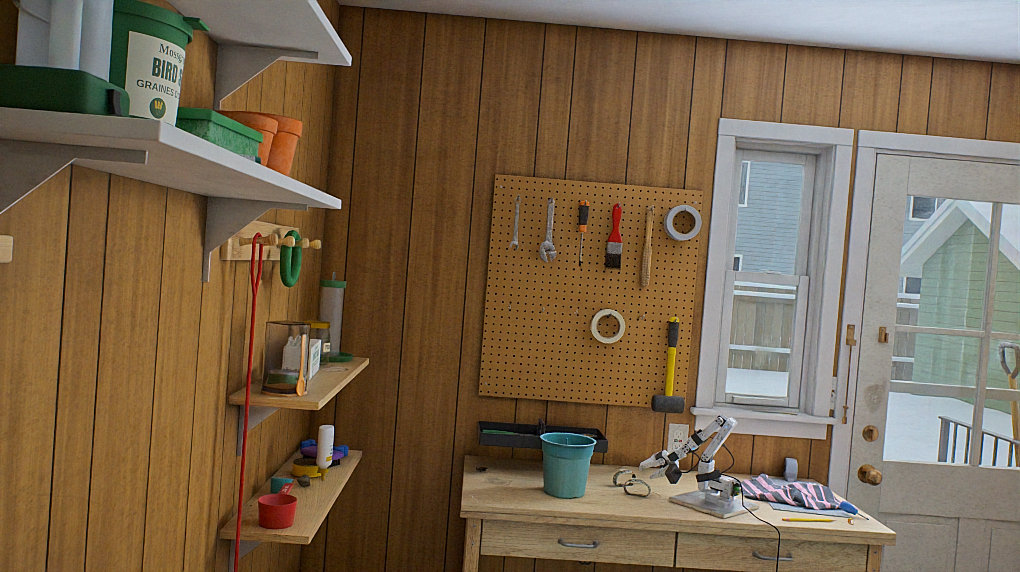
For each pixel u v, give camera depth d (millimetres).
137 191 1211
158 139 703
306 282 2456
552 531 2189
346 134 2654
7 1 855
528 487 2362
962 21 2344
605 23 2623
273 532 1774
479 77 2663
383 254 2669
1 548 922
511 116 2670
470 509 2150
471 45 2659
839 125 2706
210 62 1481
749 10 2391
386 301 2673
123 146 765
